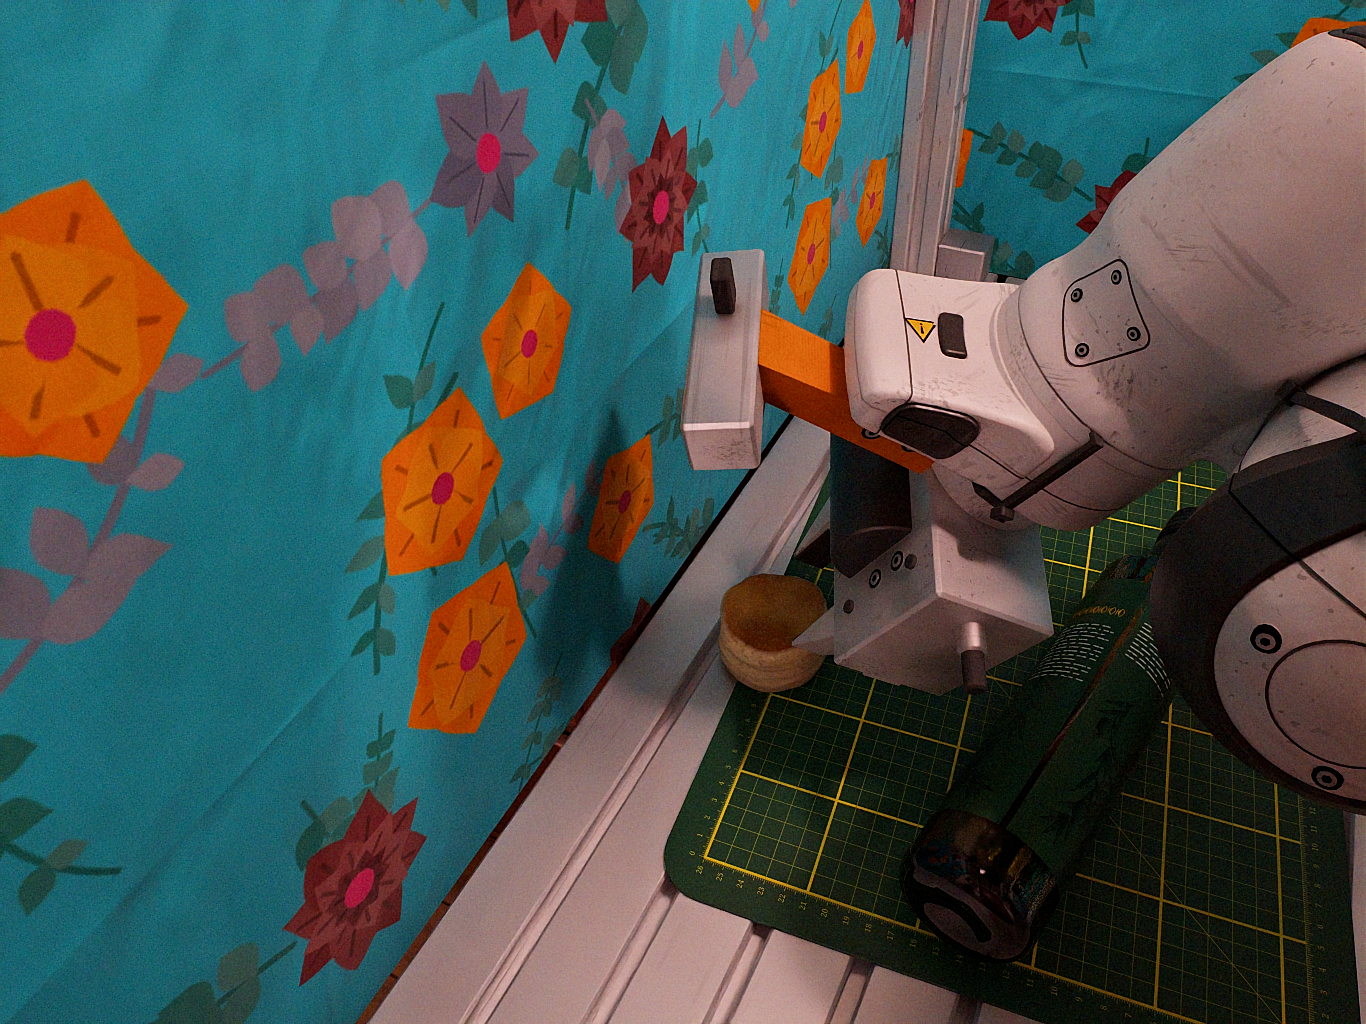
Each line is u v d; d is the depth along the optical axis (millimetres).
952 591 354
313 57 252
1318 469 214
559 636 477
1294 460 224
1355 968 398
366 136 276
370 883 388
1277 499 220
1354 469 207
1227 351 279
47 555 225
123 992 283
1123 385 305
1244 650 224
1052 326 317
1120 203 301
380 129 280
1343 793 223
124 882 273
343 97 264
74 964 264
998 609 360
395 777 383
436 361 333
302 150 257
